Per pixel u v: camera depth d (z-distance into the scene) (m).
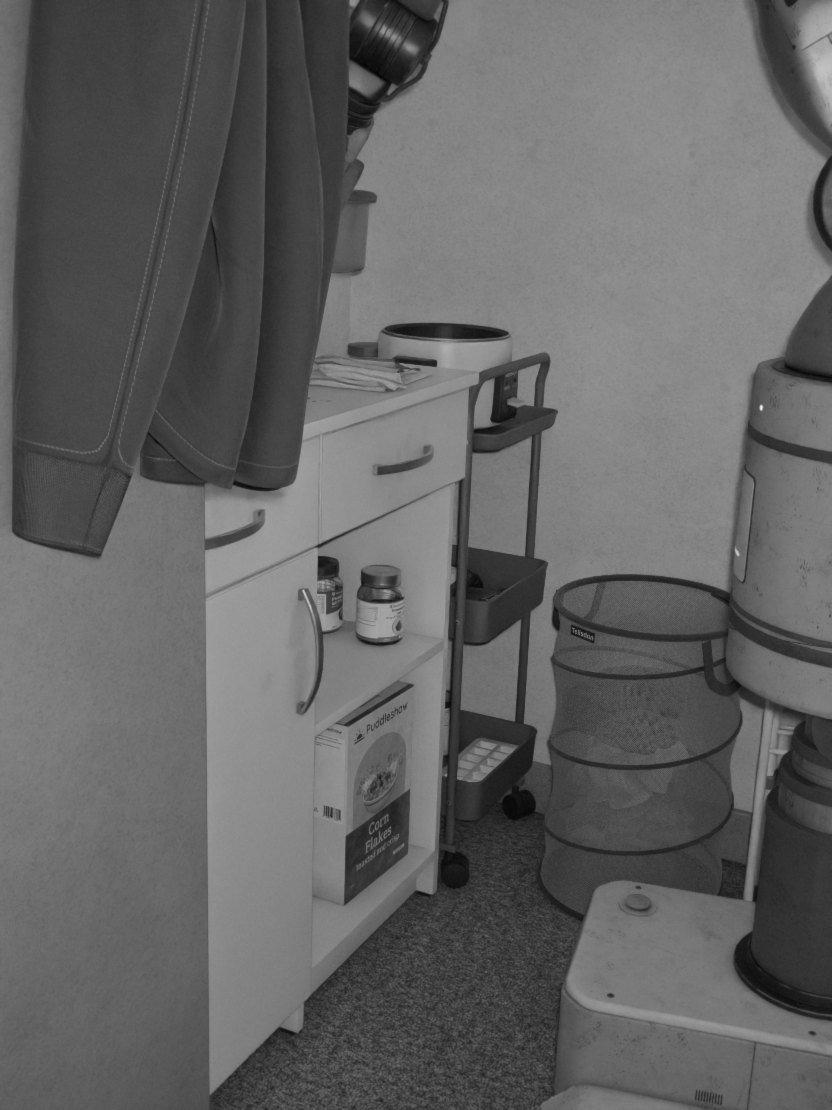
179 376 0.988
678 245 2.226
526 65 2.266
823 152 2.096
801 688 1.450
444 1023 1.950
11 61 0.879
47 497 0.913
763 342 2.203
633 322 2.289
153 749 1.141
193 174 0.862
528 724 2.558
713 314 2.227
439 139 2.363
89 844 1.083
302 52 0.942
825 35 1.359
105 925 1.119
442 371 2.023
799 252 2.146
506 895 2.289
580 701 2.165
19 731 0.988
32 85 0.871
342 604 2.162
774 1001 1.602
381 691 2.121
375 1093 1.801
